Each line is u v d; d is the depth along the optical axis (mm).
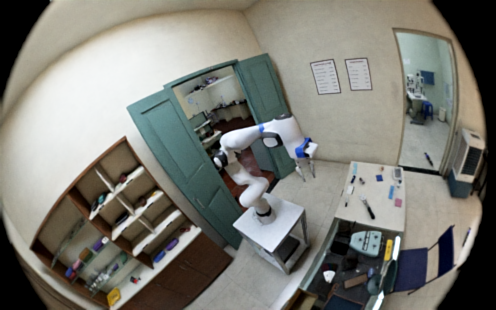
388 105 1303
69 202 660
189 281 1260
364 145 1909
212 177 1638
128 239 1066
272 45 1910
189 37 1273
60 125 577
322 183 2254
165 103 1191
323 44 1443
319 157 2706
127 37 830
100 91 810
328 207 1852
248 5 1535
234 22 1637
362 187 946
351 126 1913
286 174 2737
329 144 2389
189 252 1262
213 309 1177
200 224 1667
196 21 1269
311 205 2018
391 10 448
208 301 1288
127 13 637
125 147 1050
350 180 1062
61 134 596
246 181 992
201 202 1448
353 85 1527
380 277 386
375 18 708
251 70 1854
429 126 1608
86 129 778
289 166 2700
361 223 739
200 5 1154
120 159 1026
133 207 1085
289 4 1269
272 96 2108
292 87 2210
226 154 893
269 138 599
